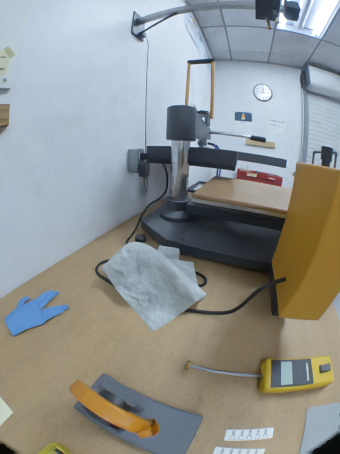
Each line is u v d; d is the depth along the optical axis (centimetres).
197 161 68.5
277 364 14.7
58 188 41.1
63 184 42.4
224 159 63.4
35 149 31.8
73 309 28.6
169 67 81.5
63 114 36.1
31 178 32.7
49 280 35.2
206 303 32.9
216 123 237.0
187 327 27.1
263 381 13.1
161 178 101.4
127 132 63.9
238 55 166.3
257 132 213.7
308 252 16.3
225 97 215.5
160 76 75.3
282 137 197.9
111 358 19.9
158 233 53.8
